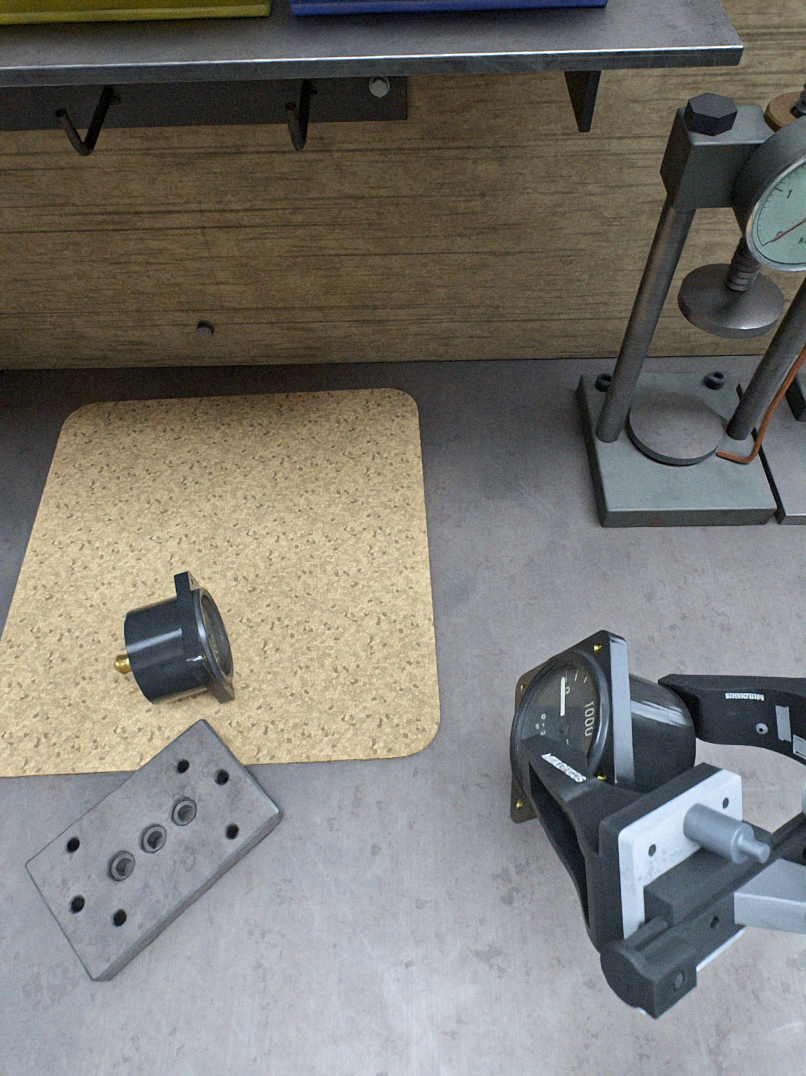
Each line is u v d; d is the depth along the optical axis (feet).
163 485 1.667
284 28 0.774
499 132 1.382
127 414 1.792
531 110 1.348
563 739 0.866
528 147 1.406
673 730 0.829
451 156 1.421
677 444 1.581
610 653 0.834
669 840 0.560
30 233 1.561
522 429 1.745
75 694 1.394
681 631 1.444
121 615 1.485
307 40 0.757
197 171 1.446
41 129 1.363
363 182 1.466
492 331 1.792
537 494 1.638
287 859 1.231
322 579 1.520
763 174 1.007
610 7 0.781
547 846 1.232
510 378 1.839
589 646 0.875
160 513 1.624
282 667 1.413
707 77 1.300
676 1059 1.067
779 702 0.843
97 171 1.445
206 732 1.291
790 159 0.976
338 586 1.509
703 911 0.539
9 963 1.157
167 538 1.586
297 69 0.743
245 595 1.503
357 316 1.752
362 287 1.681
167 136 1.387
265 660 1.422
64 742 1.343
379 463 1.687
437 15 0.781
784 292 1.695
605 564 1.533
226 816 1.215
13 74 0.746
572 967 1.134
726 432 1.636
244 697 1.382
